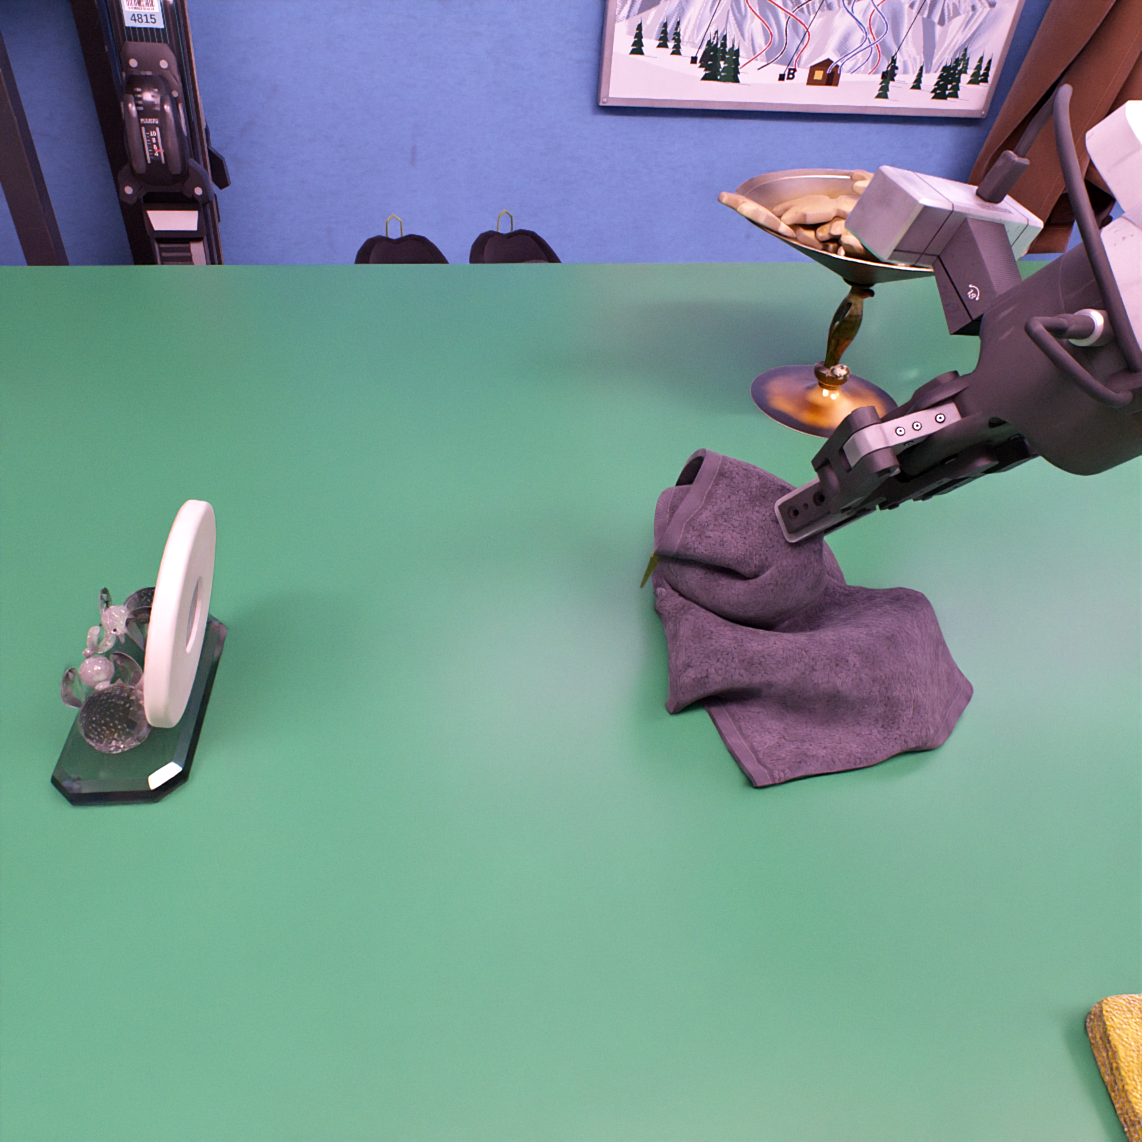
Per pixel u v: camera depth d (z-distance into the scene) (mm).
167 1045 316
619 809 406
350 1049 320
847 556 561
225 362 693
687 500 433
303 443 615
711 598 443
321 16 1164
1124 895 390
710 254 1473
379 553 531
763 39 1259
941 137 1418
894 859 396
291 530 541
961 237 337
